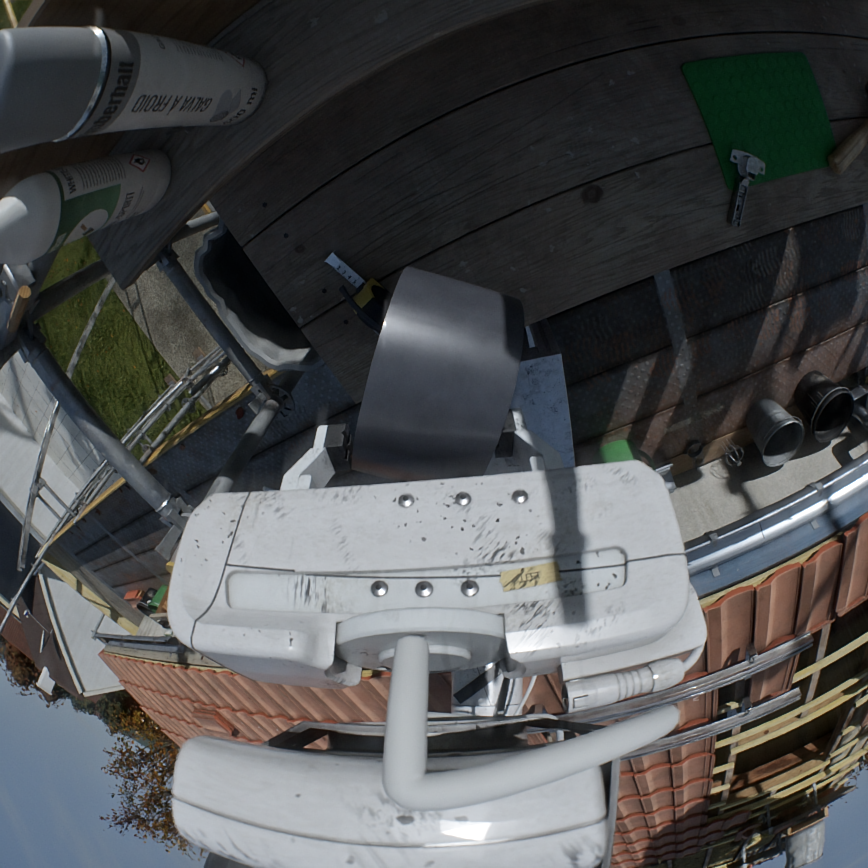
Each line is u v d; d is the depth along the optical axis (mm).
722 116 324
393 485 159
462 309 174
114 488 2070
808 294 1146
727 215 415
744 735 1199
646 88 332
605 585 123
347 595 130
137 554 2869
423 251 511
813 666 1023
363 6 162
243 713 2039
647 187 418
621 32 286
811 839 1012
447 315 171
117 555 2963
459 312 173
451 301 175
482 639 114
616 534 133
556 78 348
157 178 221
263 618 120
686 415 1594
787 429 1436
